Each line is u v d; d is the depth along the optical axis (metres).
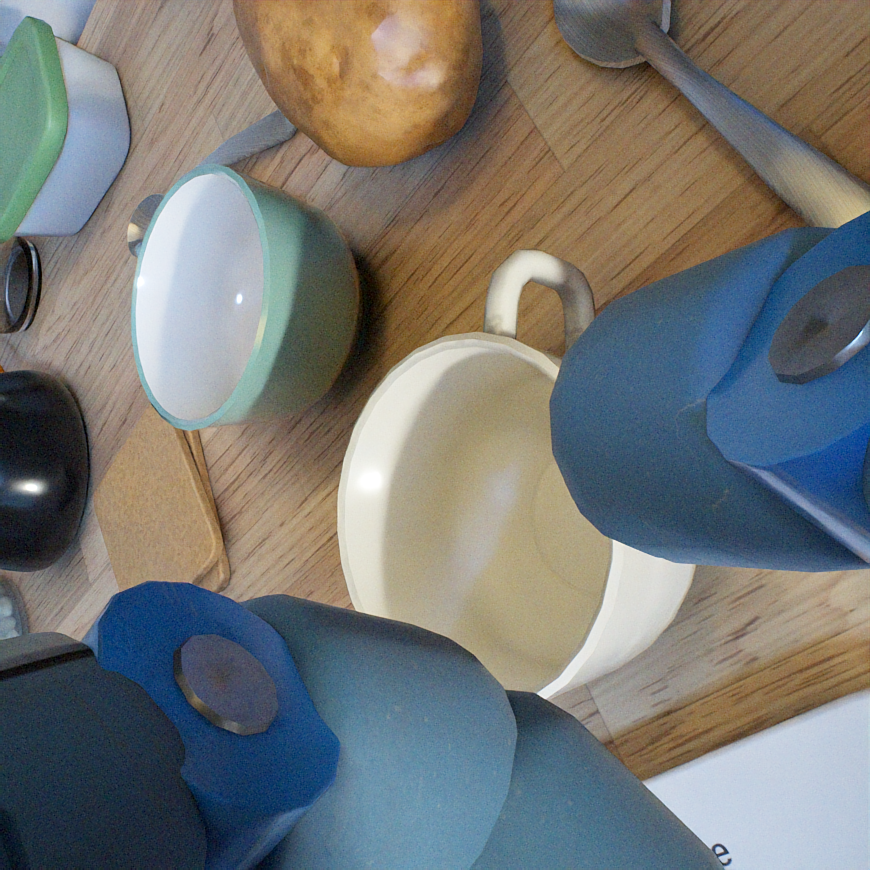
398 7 0.262
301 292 0.296
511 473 0.273
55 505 0.506
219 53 0.427
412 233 0.326
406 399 0.250
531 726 0.066
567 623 0.255
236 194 0.334
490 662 0.245
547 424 0.262
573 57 0.275
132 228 0.472
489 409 0.264
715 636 0.237
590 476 0.064
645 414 0.057
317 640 0.058
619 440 0.060
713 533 0.057
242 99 0.412
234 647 0.055
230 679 0.053
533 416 0.262
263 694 0.053
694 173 0.244
